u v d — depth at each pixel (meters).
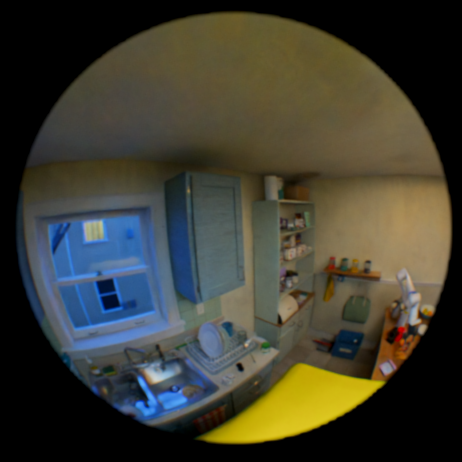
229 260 1.065
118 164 0.850
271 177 1.525
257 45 0.218
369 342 1.438
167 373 0.889
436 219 0.868
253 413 0.296
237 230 1.091
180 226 0.945
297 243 2.108
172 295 1.116
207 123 0.623
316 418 0.217
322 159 1.123
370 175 1.461
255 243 1.655
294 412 0.271
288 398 0.341
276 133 0.740
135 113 0.446
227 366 0.895
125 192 0.901
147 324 1.057
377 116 0.408
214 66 0.294
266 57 0.259
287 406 0.305
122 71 0.226
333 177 1.778
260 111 0.541
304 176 1.809
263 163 1.301
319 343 1.898
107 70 0.197
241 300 1.614
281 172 1.630
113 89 0.281
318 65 0.255
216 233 0.991
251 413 0.298
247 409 0.325
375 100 0.317
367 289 1.575
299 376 0.436
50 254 0.638
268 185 1.540
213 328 0.996
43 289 0.489
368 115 0.426
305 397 0.327
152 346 0.970
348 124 0.546
